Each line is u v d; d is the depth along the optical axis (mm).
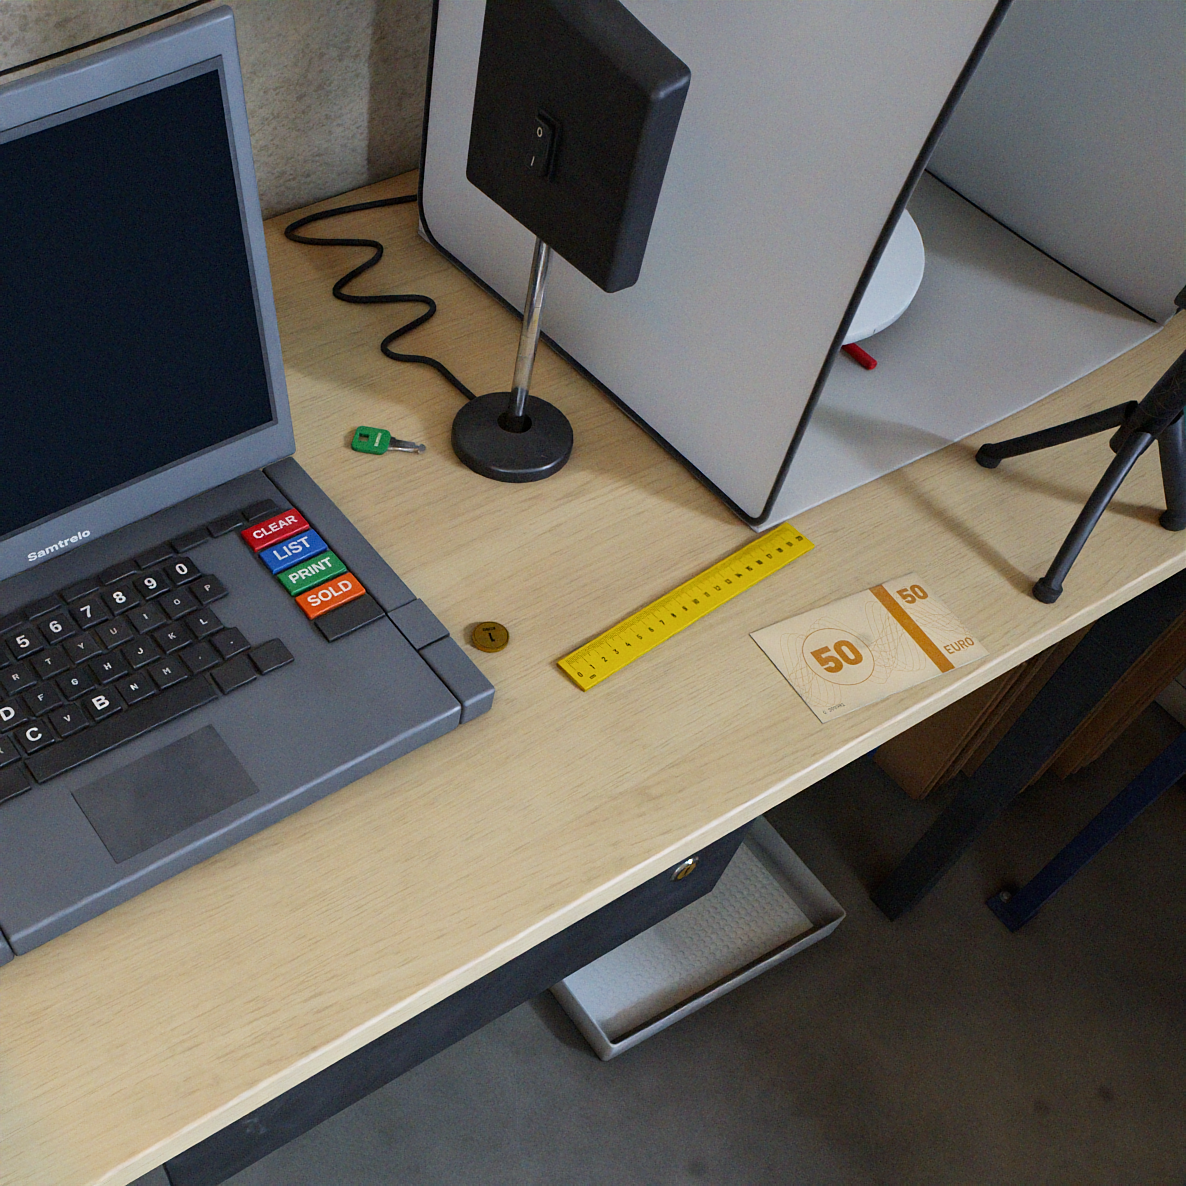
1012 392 800
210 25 535
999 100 851
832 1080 1430
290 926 619
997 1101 1421
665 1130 1402
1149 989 1487
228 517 703
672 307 694
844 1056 1443
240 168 582
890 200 547
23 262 558
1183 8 783
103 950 612
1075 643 1354
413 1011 619
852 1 535
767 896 1526
